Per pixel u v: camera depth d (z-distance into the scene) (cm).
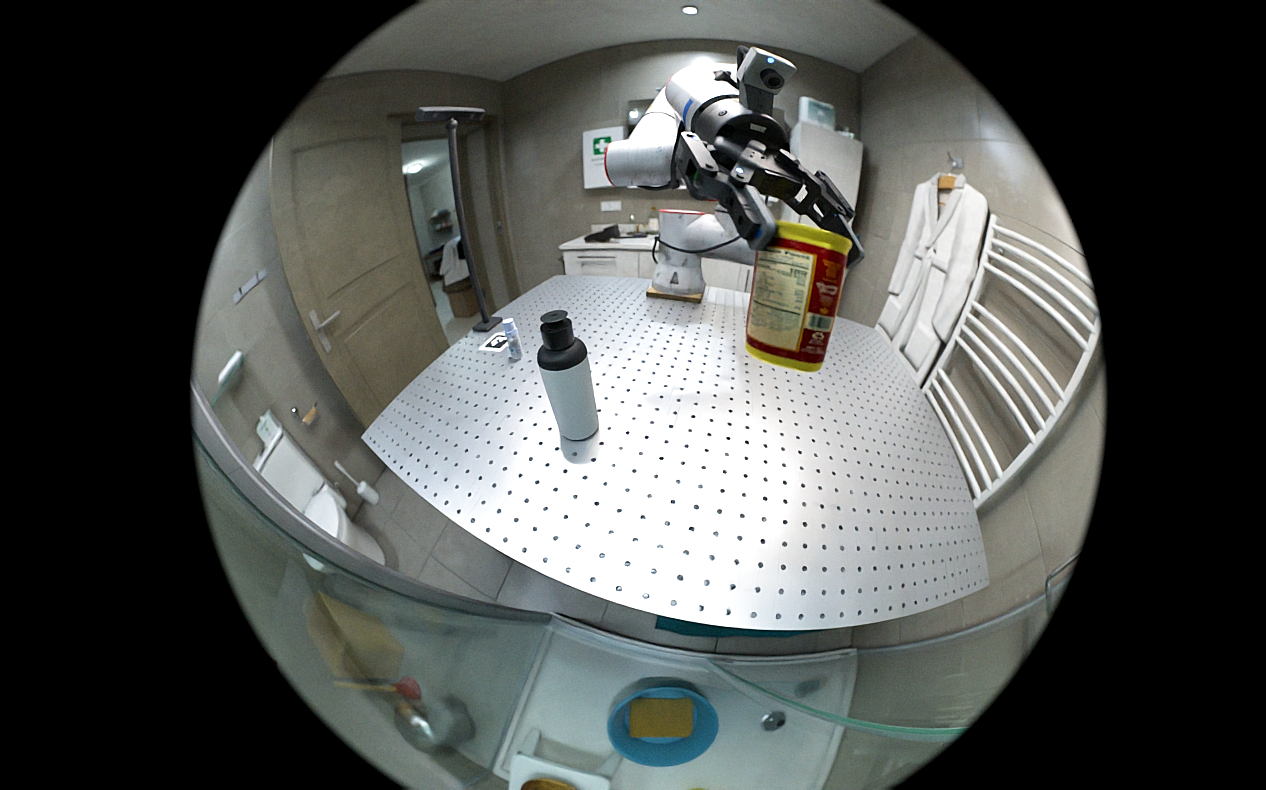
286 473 33.0
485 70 56.2
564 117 114.4
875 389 40.6
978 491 27.2
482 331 54.6
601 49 66.6
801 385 40.7
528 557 21.1
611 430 33.5
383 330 92.4
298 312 34.1
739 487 27.4
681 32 47.8
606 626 74.3
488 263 204.7
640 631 73.3
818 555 20.6
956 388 46.9
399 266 94.3
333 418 73.2
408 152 150.2
